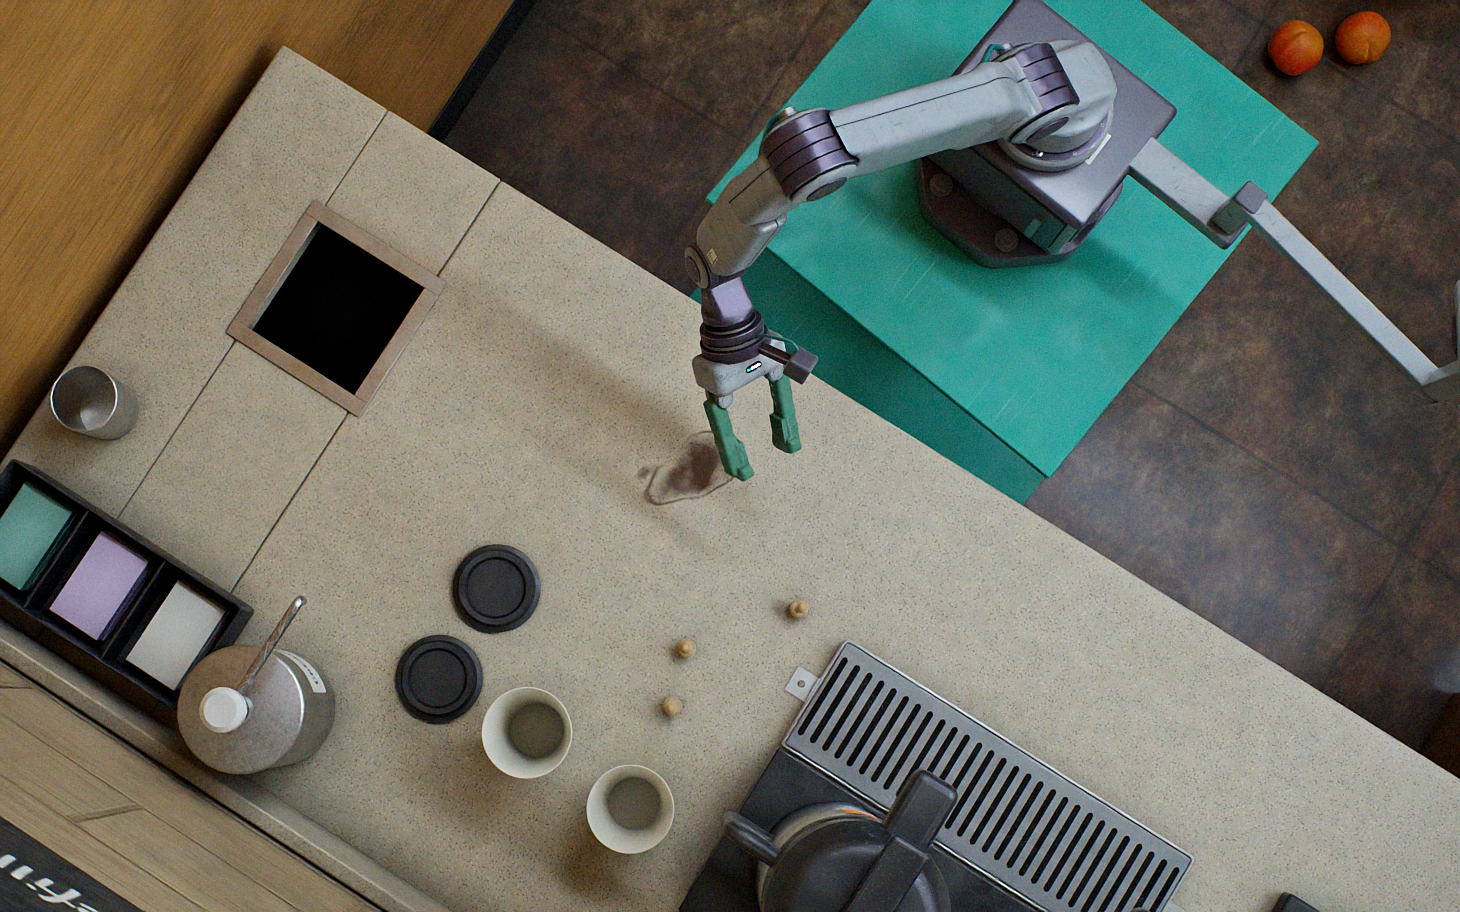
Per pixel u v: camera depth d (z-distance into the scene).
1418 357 1.861
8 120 1.765
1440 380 1.815
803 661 2.116
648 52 3.106
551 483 2.139
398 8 2.550
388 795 2.098
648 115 3.093
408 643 2.118
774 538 2.131
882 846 1.626
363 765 2.102
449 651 2.099
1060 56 1.873
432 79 2.861
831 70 2.208
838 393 2.151
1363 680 2.988
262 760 1.922
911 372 3.031
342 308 2.751
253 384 2.151
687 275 3.063
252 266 2.167
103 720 1.989
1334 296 1.870
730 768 2.102
